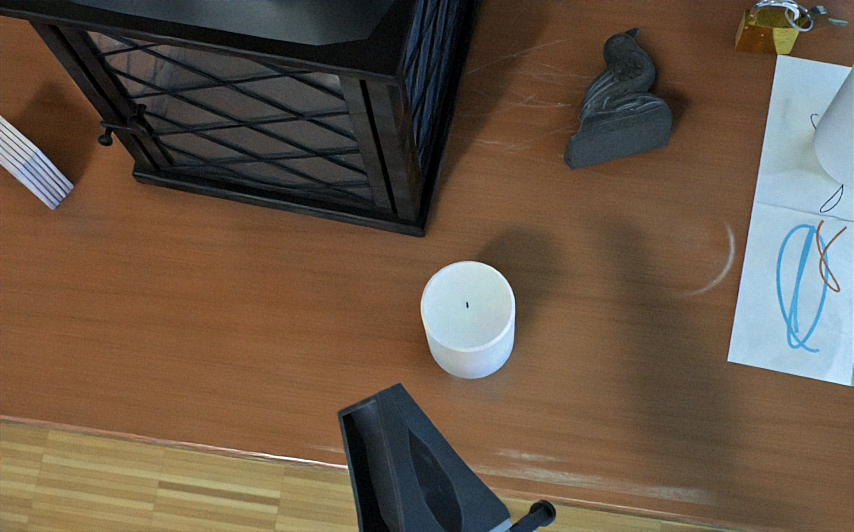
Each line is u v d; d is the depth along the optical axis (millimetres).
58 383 899
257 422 882
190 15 659
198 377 894
